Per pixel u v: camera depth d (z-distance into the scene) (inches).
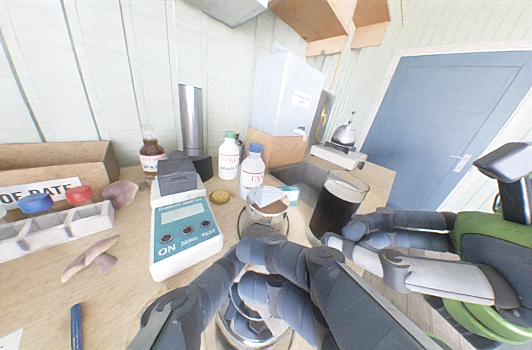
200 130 13.92
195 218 8.61
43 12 8.45
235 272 3.23
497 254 2.93
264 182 17.24
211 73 17.07
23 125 9.62
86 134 12.09
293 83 17.71
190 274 7.05
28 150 9.48
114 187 9.66
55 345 4.18
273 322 3.61
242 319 3.55
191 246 6.97
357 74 45.87
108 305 5.40
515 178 3.11
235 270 3.25
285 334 3.81
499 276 2.74
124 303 5.57
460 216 4.34
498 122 43.08
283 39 21.92
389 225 5.52
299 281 2.30
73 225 7.07
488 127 44.74
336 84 39.01
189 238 7.34
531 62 36.94
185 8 13.17
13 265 5.70
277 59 16.62
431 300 10.59
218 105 19.25
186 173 9.55
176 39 13.68
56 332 4.44
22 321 4.41
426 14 51.25
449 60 49.00
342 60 36.63
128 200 9.89
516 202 3.19
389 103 64.14
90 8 9.67
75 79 10.52
